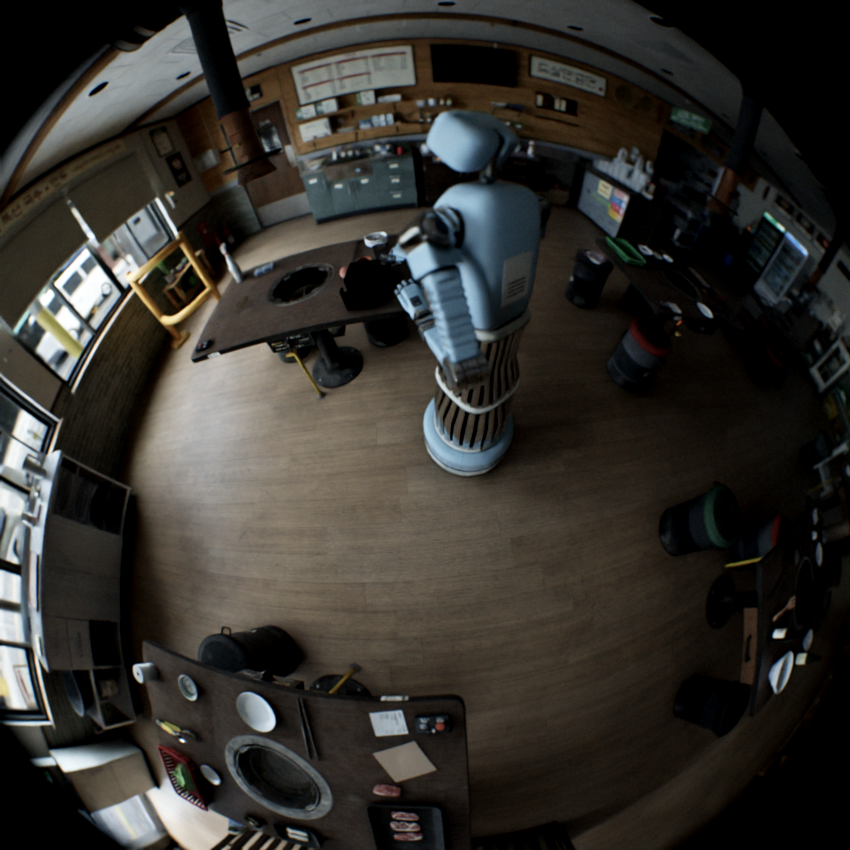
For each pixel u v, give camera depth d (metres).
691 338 1.854
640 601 1.075
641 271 1.197
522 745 0.815
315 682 1.060
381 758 0.428
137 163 1.092
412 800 0.345
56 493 0.948
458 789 0.359
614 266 2.369
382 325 1.769
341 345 2.007
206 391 1.980
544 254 2.444
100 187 0.798
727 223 2.346
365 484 1.532
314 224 3.268
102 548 1.114
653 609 1.034
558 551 1.278
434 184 2.788
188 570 1.349
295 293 1.385
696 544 0.919
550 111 1.892
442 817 0.291
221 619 1.216
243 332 1.145
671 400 1.583
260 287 1.316
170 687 0.484
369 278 1.090
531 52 1.026
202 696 0.489
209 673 0.533
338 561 1.359
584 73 1.093
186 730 0.404
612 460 1.452
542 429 1.583
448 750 0.433
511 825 0.483
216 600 1.268
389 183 2.778
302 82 1.462
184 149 1.711
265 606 1.259
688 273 1.242
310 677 1.080
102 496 1.279
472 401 0.969
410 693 1.031
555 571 1.236
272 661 0.915
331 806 0.322
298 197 3.222
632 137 1.822
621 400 1.620
